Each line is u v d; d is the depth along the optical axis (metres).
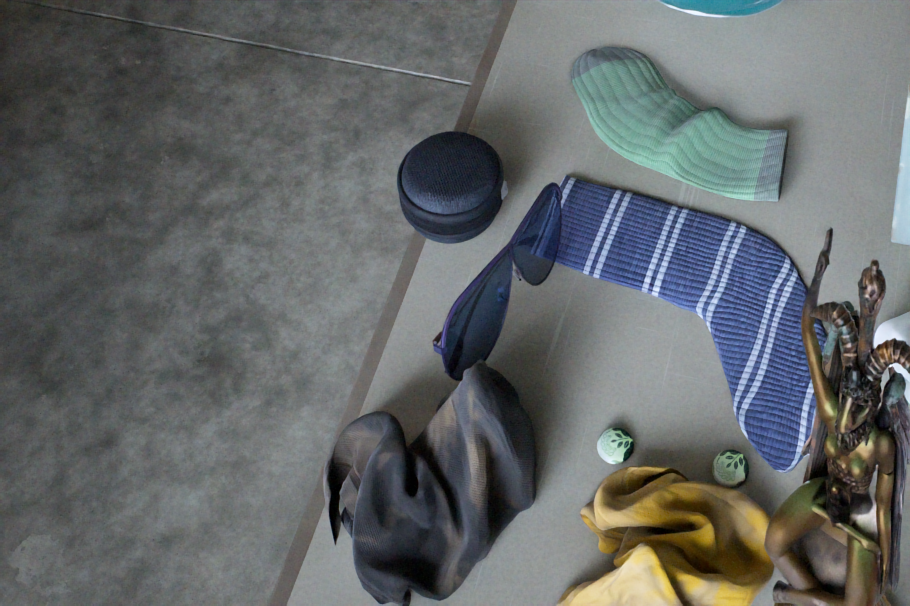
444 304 1.088
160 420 2.175
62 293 2.312
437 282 1.101
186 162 2.503
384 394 1.035
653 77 1.244
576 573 0.956
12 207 2.417
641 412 1.038
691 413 1.040
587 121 1.218
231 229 2.415
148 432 2.161
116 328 2.276
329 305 2.329
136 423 2.170
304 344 2.278
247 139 2.545
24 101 2.570
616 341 1.076
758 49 1.287
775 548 0.857
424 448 0.981
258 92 2.619
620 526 0.953
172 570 2.024
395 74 2.669
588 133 1.209
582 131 1.210
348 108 2.607
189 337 2.273
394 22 2.757
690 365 1.067
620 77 1.236
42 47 2.658
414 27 2.752
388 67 2.680
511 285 1.103
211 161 2.508
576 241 1.128
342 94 2.628
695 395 1.050
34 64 2.629
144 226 2.408
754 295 1.105
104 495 2.091
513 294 1.098
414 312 1.082
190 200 2.449
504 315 1.056
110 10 2.731
